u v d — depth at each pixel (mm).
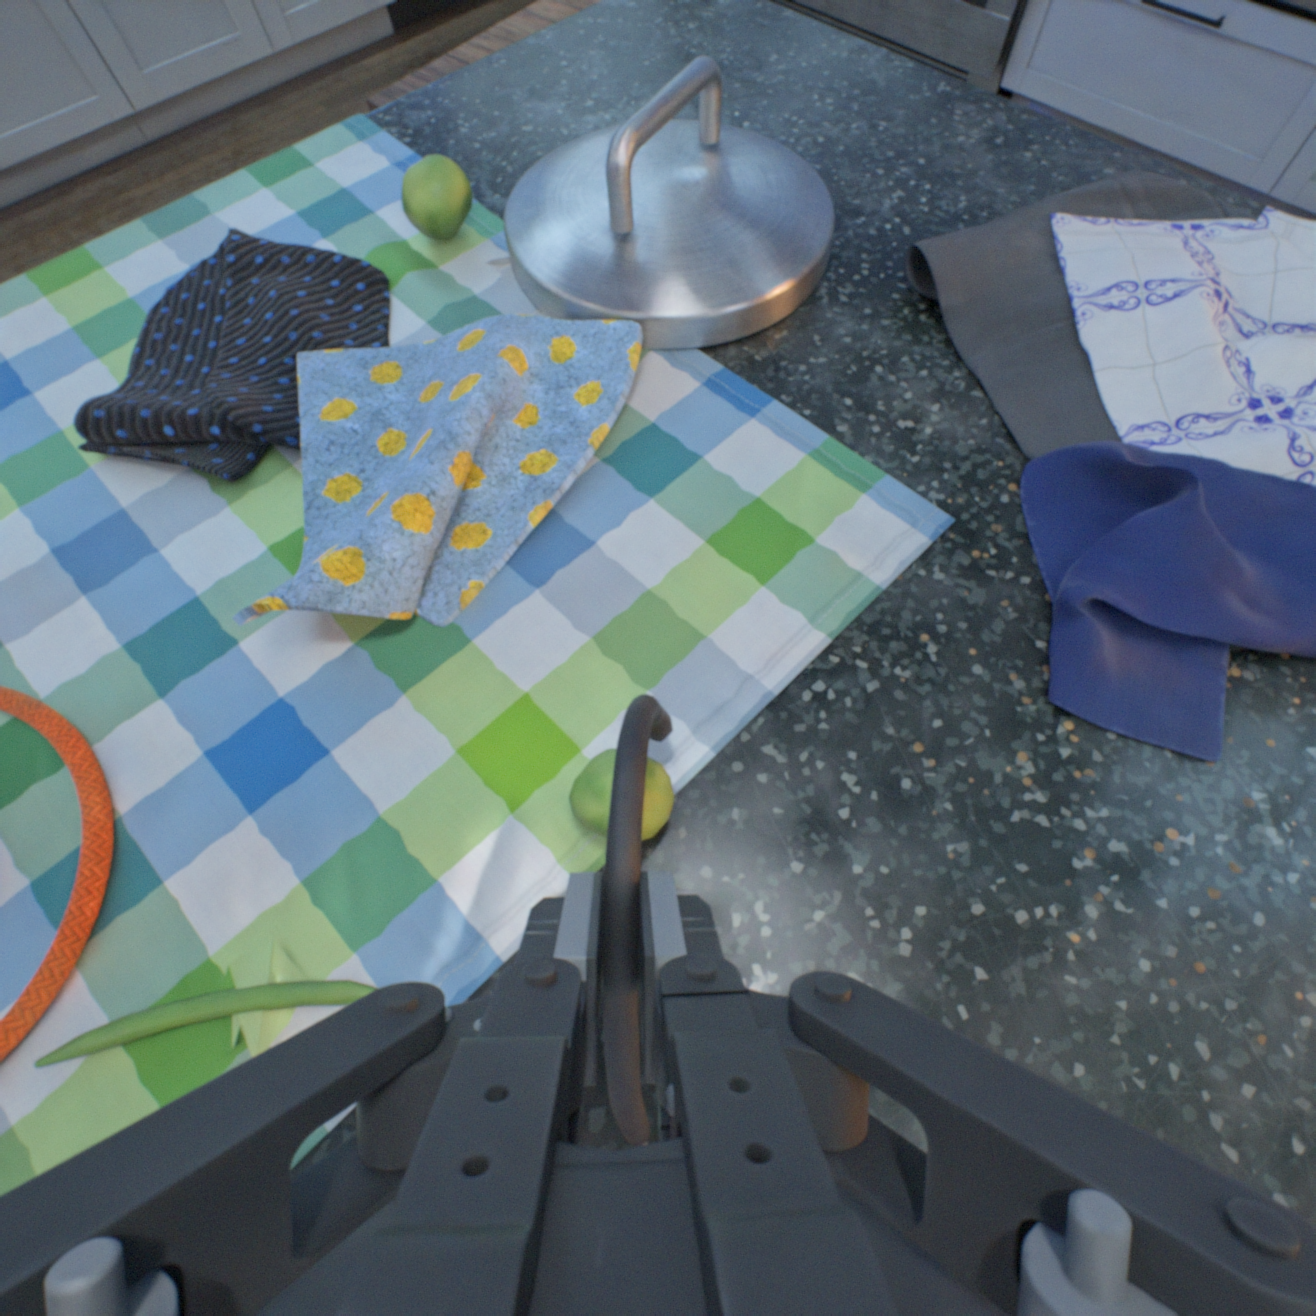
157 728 270
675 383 347
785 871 242
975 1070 84
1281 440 296
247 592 297
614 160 320
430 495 281
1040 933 231
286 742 267
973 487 314
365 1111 91
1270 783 251
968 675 273
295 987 222
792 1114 69
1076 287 341
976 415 334
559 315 360
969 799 251
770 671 274
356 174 434
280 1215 76
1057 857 242
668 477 320
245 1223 72
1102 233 364
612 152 319
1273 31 1530
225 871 245
